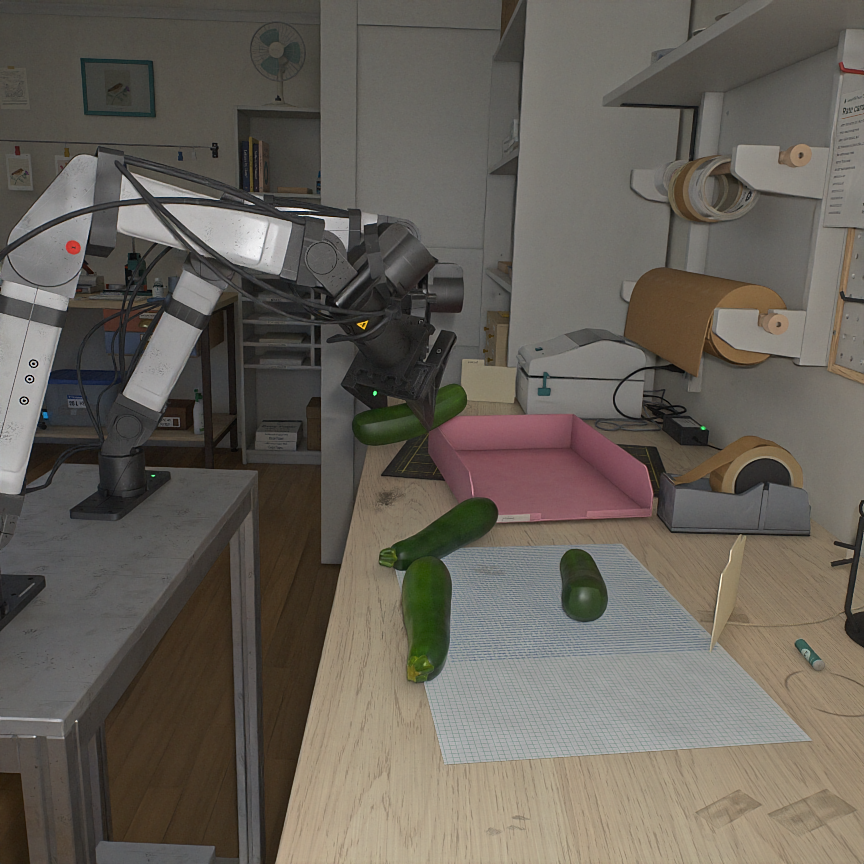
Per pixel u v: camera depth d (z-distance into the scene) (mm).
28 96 4308
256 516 1370
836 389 1151
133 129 4356
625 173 1871
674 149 1860
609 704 708
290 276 841
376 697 709
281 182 4417
